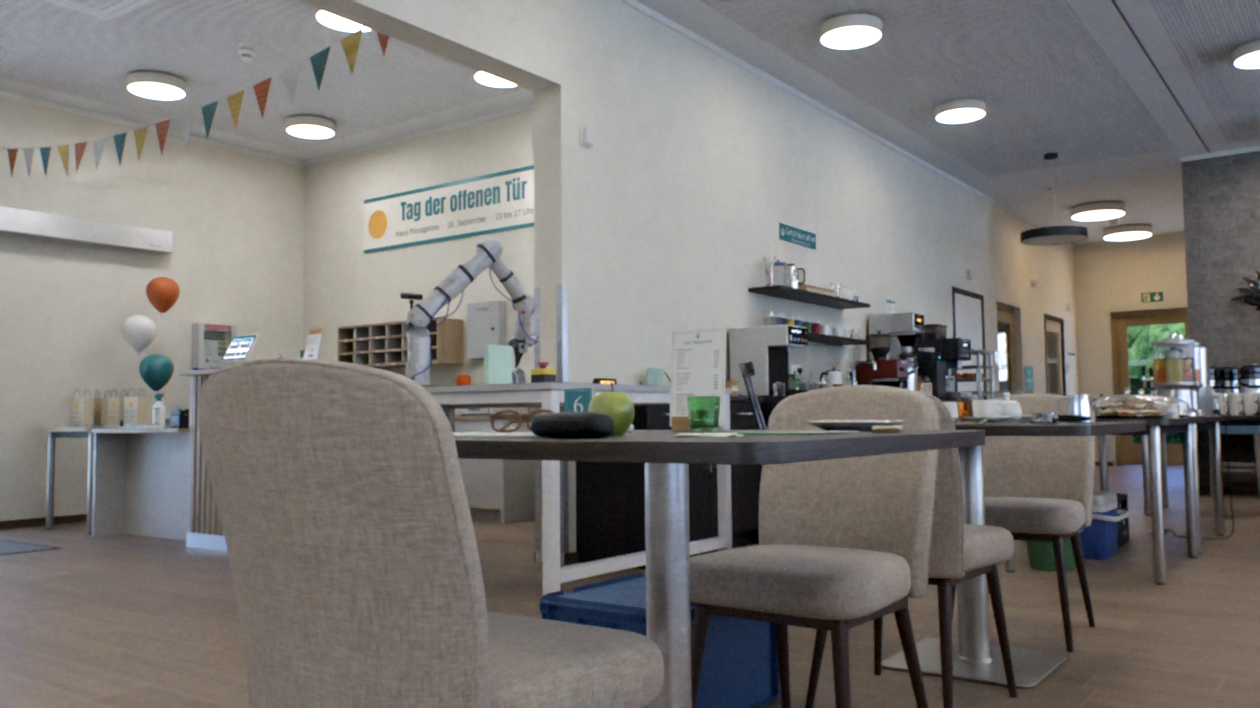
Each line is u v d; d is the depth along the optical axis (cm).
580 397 215.1
